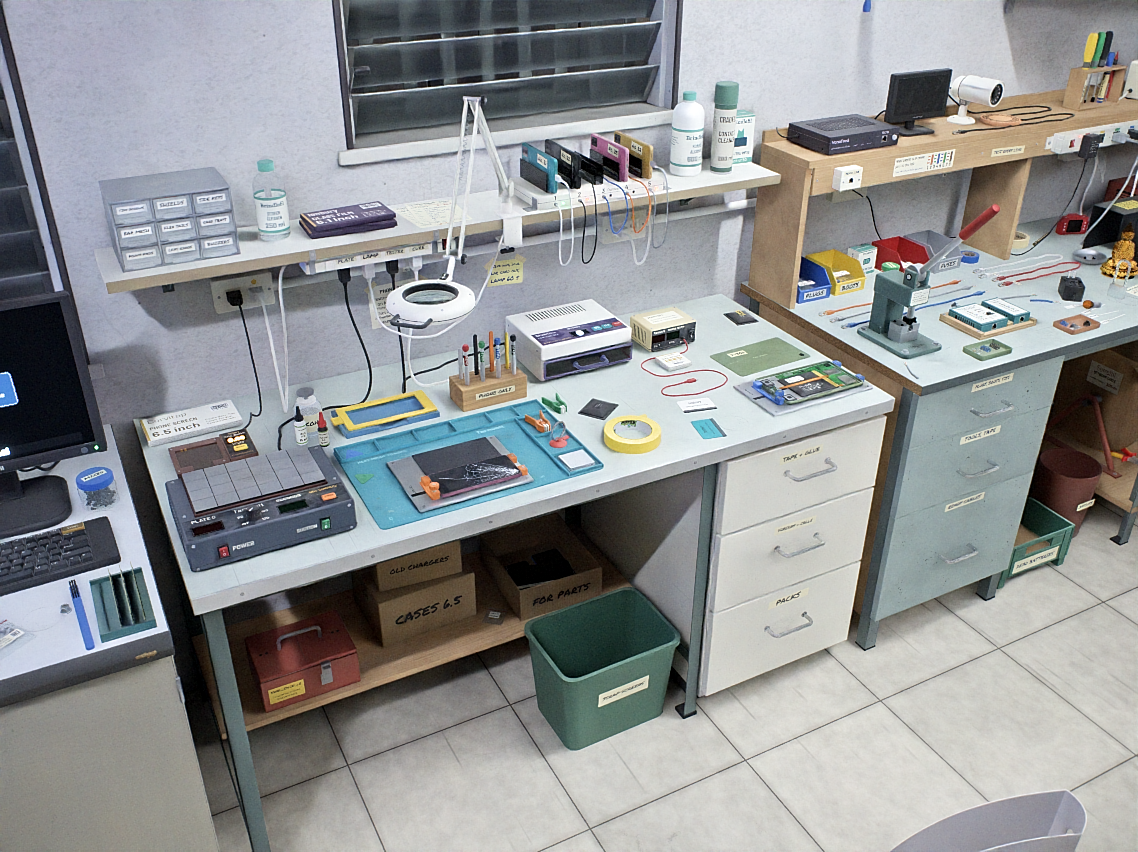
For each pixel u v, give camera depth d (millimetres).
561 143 2337
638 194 2278
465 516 1849
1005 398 2431
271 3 1925
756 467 2146
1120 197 3147
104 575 1696
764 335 2522
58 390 1783
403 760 2335
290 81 2002
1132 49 3093
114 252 1949
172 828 1773
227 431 2104
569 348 2287
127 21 1828
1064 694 2528
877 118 2683
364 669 2338
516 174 2318
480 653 2640
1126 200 2972
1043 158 3121
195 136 1965
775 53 2501
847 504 2346
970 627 2739
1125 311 2613
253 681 2303
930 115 2635
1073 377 3248
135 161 1935
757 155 2611
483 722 2436
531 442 2068
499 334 2484
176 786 1737
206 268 1886
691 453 2041
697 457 2039
